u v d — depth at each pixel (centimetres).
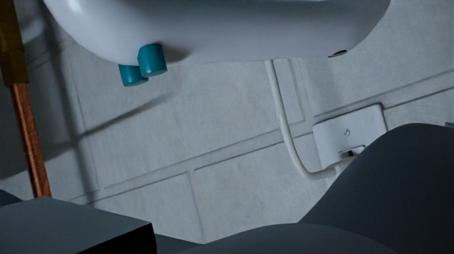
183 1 38.3
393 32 69.8
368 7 45.0
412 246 13.9
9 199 12.1
